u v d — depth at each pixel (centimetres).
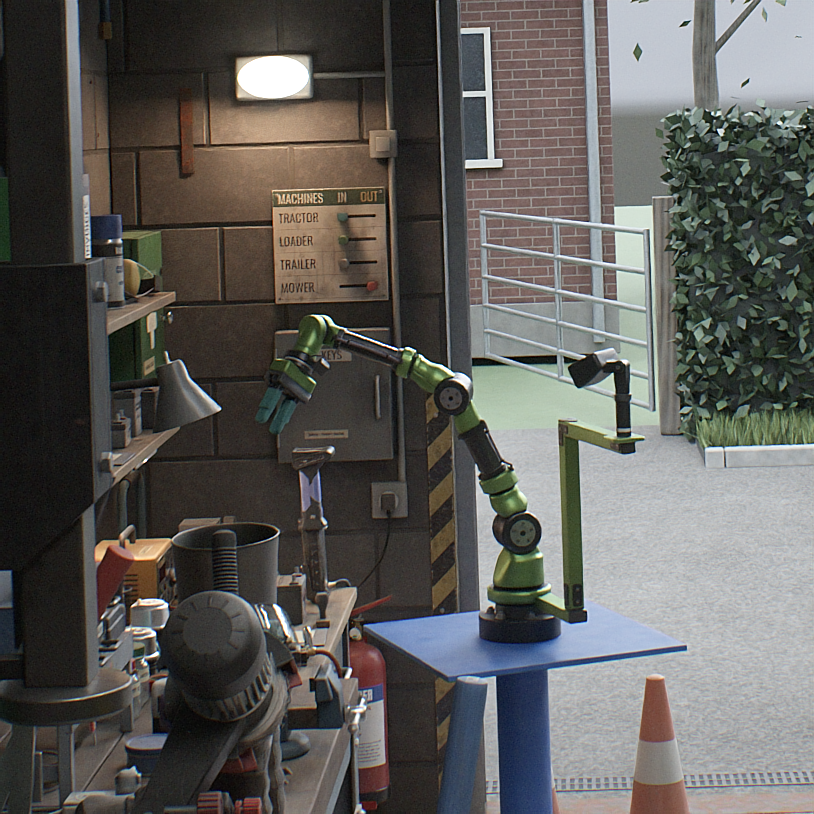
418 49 597.9
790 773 649.3
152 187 598.8
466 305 617.8
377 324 597.8
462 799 293.4
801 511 1062.7
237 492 598.1
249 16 598.6
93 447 214.2
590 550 986.4
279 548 597.9
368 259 596.3
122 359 556.5
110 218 495.7
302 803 345.1
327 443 590.6
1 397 213.8
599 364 430.6
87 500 213.7
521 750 473.1
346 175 598.0
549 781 476.3
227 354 598.3
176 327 598.5
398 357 474.7
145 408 528.1
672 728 578.7
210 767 286.9
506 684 474.1
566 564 458.7
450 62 618.1
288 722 372.0
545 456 1256.5
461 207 617.9
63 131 215.5
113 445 498.5
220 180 598.6
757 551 971.9
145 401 528.1
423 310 597.7
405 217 598.3
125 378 556.5
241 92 595.4
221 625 279.2
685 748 679.0
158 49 598.9
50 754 360.8
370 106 598.1
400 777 597.2
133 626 471.7
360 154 598.0
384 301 597.9
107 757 375.1
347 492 597.7
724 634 822.6
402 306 597.8
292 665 301.1
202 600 281.4
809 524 1029.6
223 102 598.6
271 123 598.4
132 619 472.0
